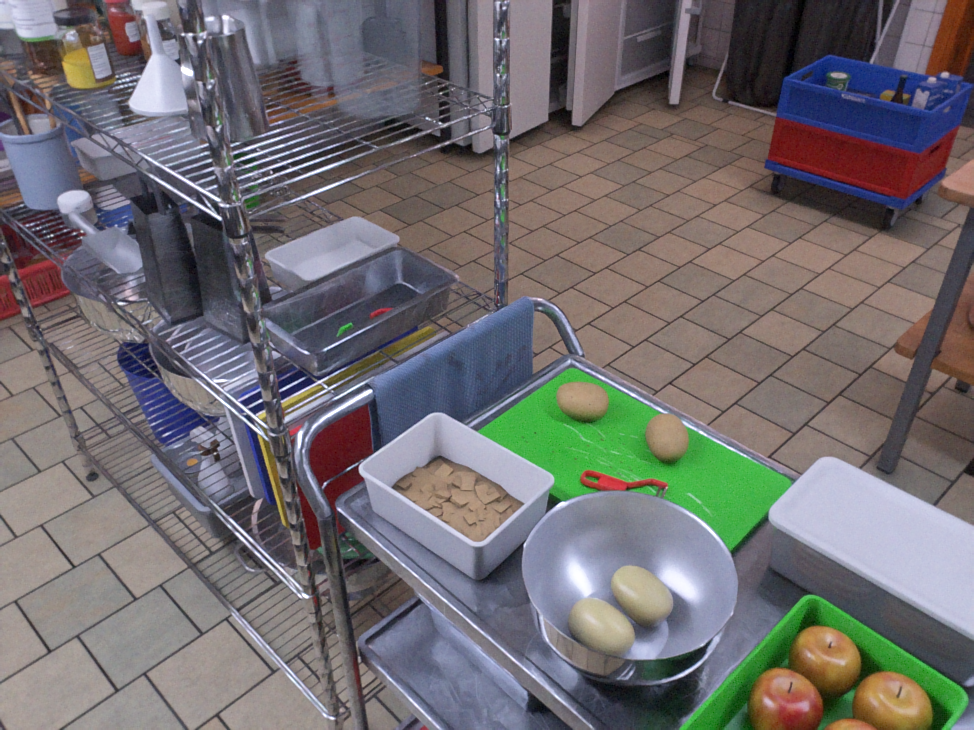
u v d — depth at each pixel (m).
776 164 3.782
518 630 1.038
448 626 1.359
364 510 1.197
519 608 1.064
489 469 1.213
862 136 3.481
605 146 4.355
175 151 2.038
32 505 2.393
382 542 1.140
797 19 4.505
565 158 4.242
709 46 5.231
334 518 1.194
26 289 3.201
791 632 0.992
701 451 1.269
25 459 2.541
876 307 3.153
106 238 1.679
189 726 1.867
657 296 3.226
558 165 4.177
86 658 2.004
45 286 3.181
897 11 4.413
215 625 2.072
